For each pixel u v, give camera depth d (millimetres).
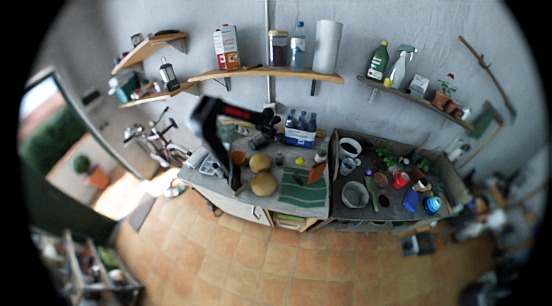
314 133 676
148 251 734
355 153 744
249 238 1090
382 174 661
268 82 672
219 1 338
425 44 276
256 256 965
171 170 1618
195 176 600
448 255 571
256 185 521
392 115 635
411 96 400
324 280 795
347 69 536
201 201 1328
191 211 1217
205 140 300
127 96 644
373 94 575
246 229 1155
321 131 858
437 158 686
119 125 832
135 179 1383
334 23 303
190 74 697
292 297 691
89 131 484
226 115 338
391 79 406
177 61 612
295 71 455
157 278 566
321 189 576
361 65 496
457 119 349
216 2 341
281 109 817
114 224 750
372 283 692
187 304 489
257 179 537
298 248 1037
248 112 423
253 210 602
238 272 833
